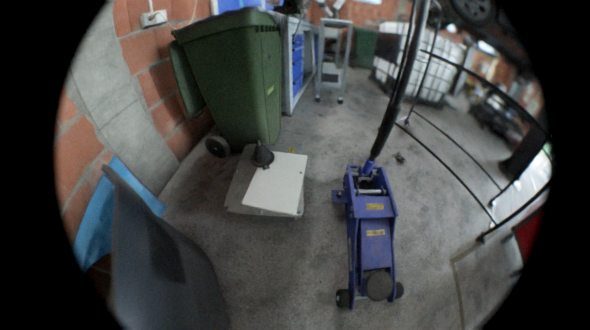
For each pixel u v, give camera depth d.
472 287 0.306
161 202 0.734
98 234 0.249
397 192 0.845
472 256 0.442
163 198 0.758
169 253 0.284
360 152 1.103
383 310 0.392
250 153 0.824
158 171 0.760
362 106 1.668
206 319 0.263
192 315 0.218
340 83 1.599
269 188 0.662
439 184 0.867
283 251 0.623
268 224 0.718
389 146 1.162
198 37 0.448
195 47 0.495
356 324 0.365
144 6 0.293
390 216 0.557
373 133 1.284
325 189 0.875
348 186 0.739
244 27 0.432
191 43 0.478
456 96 2.768
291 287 0.503
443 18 1.375
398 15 3.299
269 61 0.685
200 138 1.178
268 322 0.381
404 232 0.657
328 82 1.602
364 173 0.744
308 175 0.948
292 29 0.965
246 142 0.933
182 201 0.764
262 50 0.567
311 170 0.977
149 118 0.647
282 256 0.605
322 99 1.753
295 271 0.557
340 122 1.391
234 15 0.386
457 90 2.629
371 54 2.921
